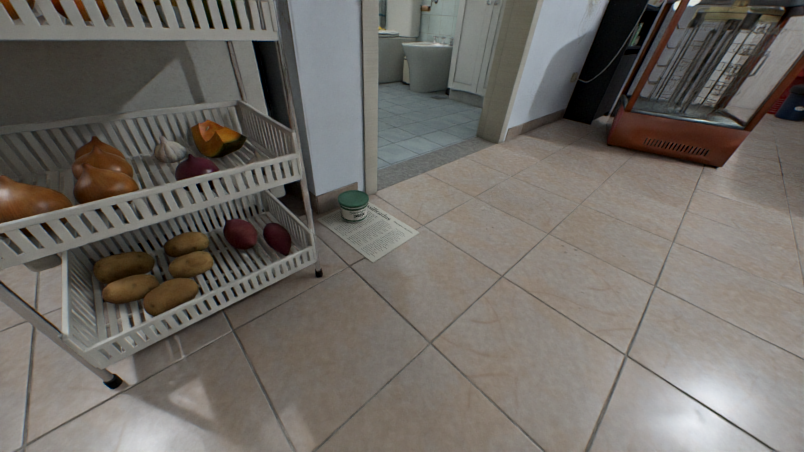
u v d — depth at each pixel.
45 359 0.544
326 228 0.922
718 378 0.587
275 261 0.624
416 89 2.692
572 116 2.169
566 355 0.609
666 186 1.319
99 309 0.554
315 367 0.560
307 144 0.836
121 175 0.420
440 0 2.643
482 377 0.562
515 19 1.348
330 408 0.503
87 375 0.525
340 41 0.751
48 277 0.701
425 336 0.628
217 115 0.646
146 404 0.493
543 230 0.980
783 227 1.082
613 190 1.256
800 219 1.139
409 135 1.696
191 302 0.527
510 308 0.702
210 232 0.759
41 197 0.358
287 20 0.660
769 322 0.711
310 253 0.679
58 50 0.487
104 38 0.309
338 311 0.668
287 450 0.452
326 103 0.808
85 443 0.445
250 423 0.479
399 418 0.497
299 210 0.997
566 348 0.623
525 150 1.599
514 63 1.425
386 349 0.598
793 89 2.535
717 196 1.265
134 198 0.393
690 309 0.731
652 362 0.607
